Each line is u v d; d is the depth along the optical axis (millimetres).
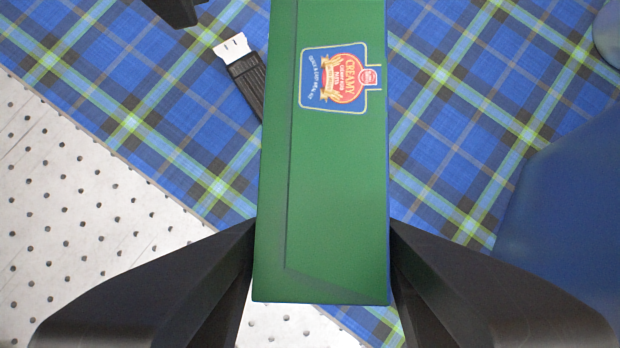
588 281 295
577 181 363
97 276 460
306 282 122
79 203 474
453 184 502
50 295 453
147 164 486
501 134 518
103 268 462
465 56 537
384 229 123
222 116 503
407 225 129
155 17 524
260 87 483
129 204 477
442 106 521
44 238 465
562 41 550
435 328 113
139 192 481
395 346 462
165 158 489
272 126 134
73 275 459
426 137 512
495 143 516
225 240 118
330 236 124
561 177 395
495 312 75
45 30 512
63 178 486
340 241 123
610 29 518
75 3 522
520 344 69
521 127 522
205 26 525
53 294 453
